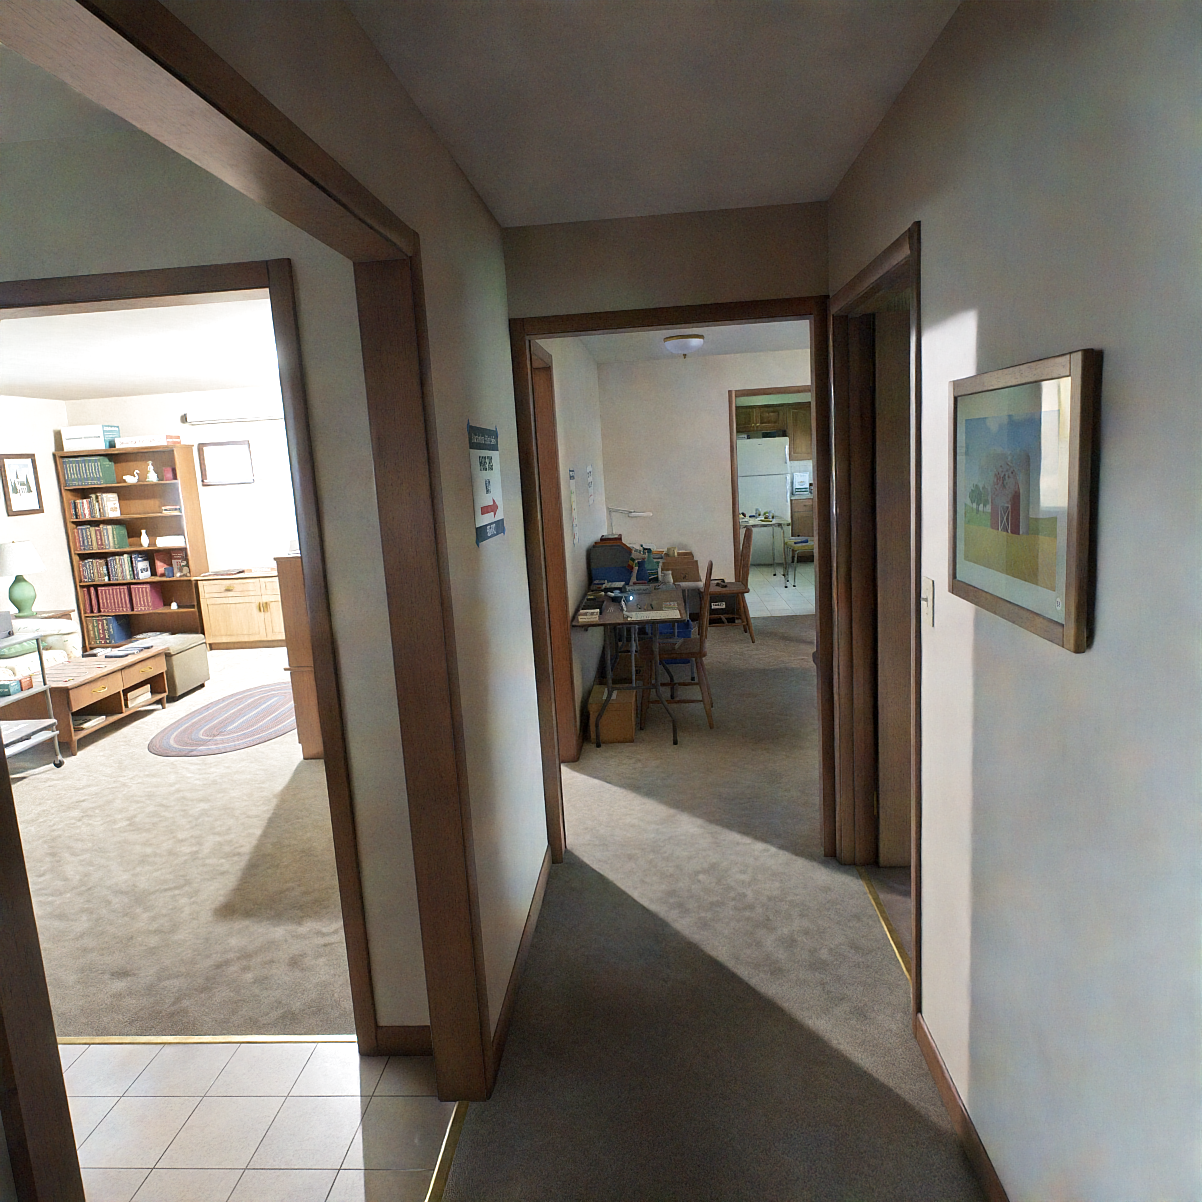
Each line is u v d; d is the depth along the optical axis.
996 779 1.660
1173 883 1.082
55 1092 0.682
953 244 1.752
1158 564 1.081
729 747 4.608
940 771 2.007
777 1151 1.957
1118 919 1.223
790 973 2.611
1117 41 1.116
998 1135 1.744
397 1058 2.342
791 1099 2.111
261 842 3.776
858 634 3.095
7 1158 0.645
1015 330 1.473
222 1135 2.106
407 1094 2.206
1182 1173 1.094
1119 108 1.119
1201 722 1.009
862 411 2.977
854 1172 1.891
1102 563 1.219
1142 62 1.063
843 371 2.960
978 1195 1.814
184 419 8.074
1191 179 0.979
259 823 3.988
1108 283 1.167
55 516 7.930
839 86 2.004
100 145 2.019
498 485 2.725
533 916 2.923
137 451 7.928
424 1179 1.940
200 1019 2.566
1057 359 1.259
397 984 2.329
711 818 3.740
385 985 2.332
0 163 2.043
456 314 2.263
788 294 3.007
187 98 1.003
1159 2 1.022
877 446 2.953
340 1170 1.979
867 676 3.129
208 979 2.765
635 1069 2.247
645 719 4.981
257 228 2.025
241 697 6.252
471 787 2.173
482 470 2.490
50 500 7.875
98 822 4.113
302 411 2.076
